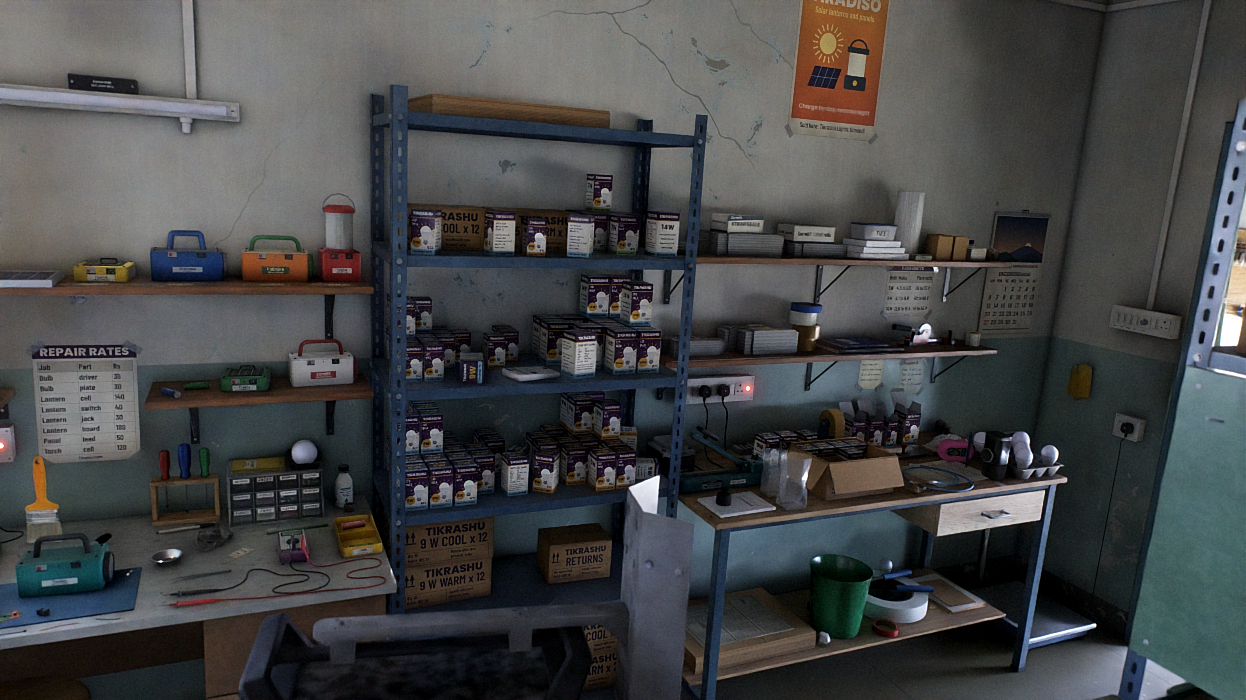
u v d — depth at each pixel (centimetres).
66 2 209.1
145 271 228.6
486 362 253.6
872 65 310.5
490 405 277.6
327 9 233.1
